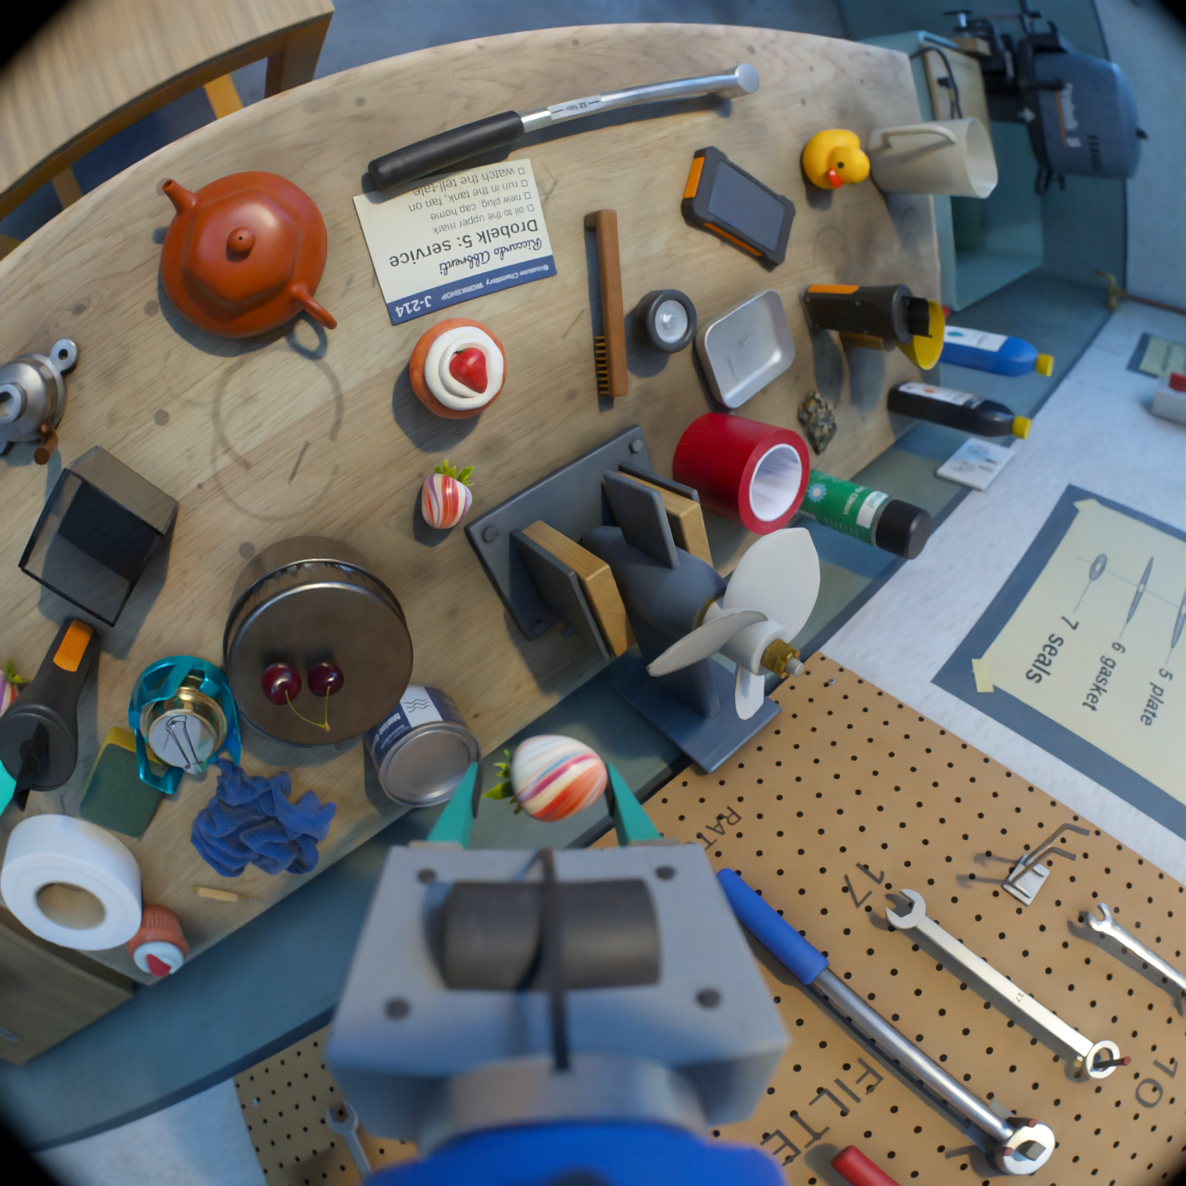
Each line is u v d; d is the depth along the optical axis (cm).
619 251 43.5
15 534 24.1
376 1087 8.2
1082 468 67.3
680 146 41.2
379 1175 5.3
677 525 44.5
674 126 39.8
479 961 10.7
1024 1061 22.2
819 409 66.5
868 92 49.0
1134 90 66.1
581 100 31.8
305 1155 27.1
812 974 31.2
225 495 33.9
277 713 33.1
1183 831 29.0
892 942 33.1
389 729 45.3
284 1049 35.8
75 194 48.1
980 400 67.2
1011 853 34.3
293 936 48.2
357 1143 27.2
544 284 41.3
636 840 19.2
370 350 36.0
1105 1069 17.8
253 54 23.2
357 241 31.6
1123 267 114.5
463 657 52.7
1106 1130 14.6
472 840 53.5
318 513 38.9
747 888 37.8
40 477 24.3
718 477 52.5
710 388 55.5
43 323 20.4
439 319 37.9
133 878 35.5
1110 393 80.3
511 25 85.6
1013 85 76.6
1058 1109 18.1
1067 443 72.9
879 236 61.4
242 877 46.5
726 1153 6.0
